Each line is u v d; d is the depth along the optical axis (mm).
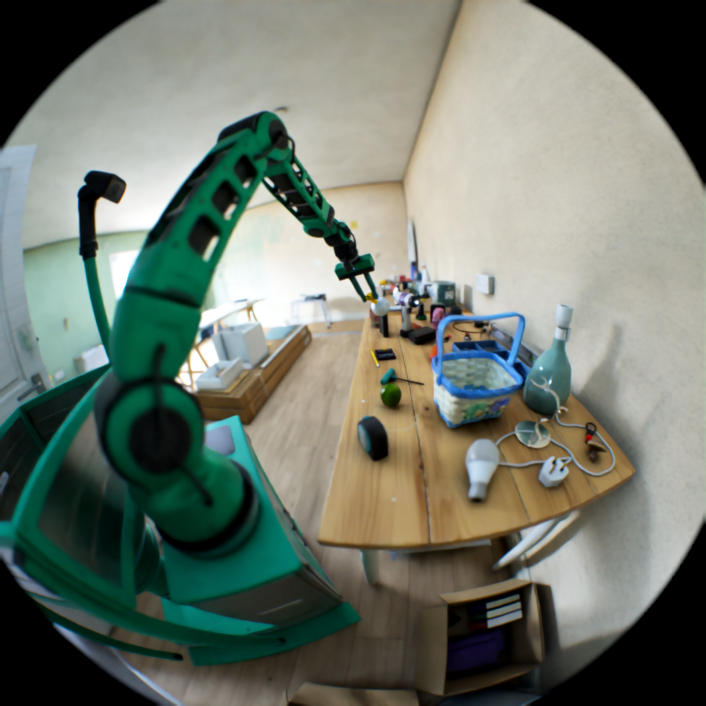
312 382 2214
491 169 659
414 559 670
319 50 444
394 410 523
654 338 146
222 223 223
